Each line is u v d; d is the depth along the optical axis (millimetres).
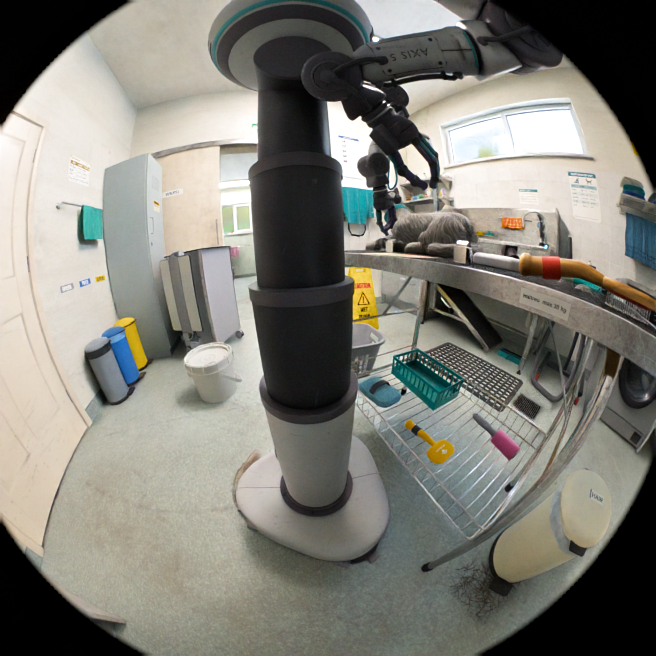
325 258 207
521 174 929
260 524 329
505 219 1266
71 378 672
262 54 92
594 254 486
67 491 274
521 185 984
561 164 477
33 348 384
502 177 1142
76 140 382
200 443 817
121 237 1171
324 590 264
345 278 256
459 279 219
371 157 360
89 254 929
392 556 345
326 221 195
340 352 243
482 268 226
